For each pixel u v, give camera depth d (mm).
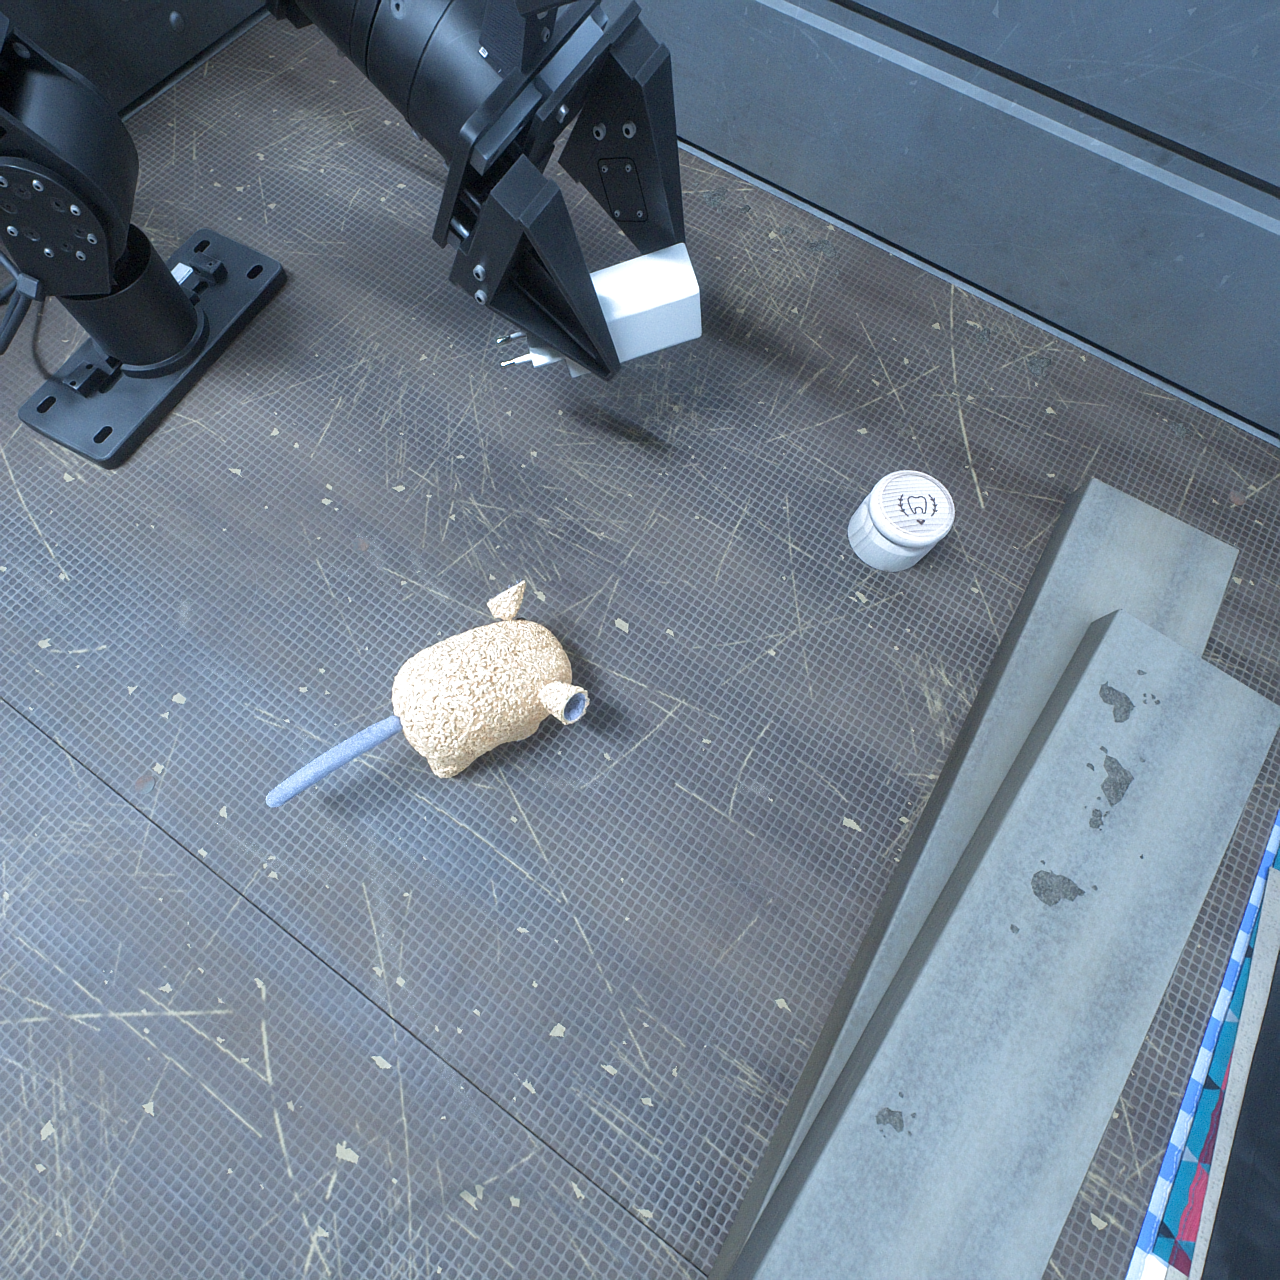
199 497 401
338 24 261
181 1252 286
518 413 426
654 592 388
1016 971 288
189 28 507
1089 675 331
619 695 368
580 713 318
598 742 360
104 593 380
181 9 497
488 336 444
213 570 386
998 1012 282
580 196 487
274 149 495
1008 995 285
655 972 325
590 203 485
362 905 331
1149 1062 317
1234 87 324
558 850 342
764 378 439
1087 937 293
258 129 501
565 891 335
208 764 351
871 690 373
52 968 319
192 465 408
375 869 337
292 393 426
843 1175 263
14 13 425
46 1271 283
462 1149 300
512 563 392
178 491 402
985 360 448
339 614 380
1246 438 432
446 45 256
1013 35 354
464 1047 313
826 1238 256
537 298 319
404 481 408
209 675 367
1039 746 324
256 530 395
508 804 348
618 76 282
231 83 516
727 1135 304
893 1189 262
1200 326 408
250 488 404
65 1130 299
